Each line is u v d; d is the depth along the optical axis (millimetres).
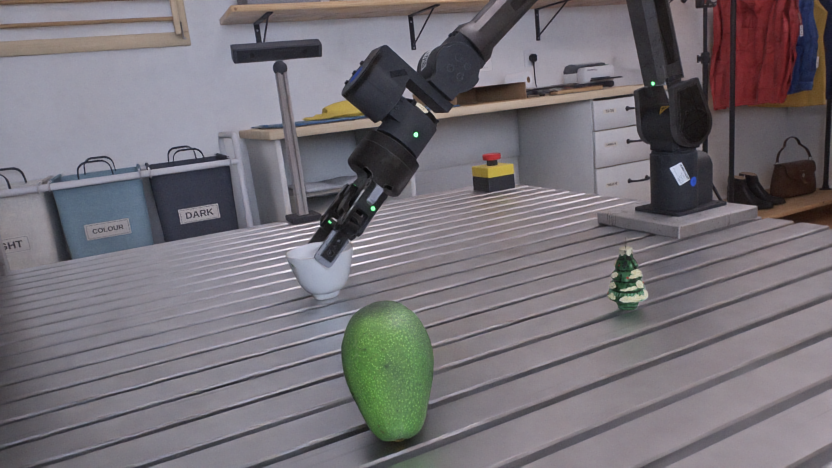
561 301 615
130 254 1086
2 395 538
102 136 2251
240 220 2515
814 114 3713
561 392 436
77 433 454
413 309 640
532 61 2956
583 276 686
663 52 802
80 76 2190
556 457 360
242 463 391
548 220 986
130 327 691
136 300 790
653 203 879
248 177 2501
